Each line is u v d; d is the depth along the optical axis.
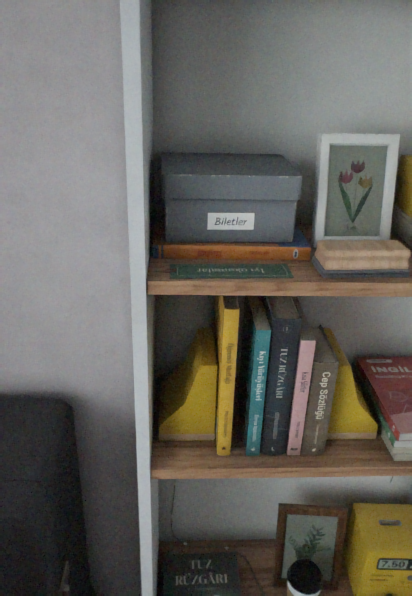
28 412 0.902
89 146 0.779
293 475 0.756
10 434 0.851
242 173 0.650
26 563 0.735
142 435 0.705
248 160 0.722
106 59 0.729
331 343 0.798
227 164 0.694
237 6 0.690
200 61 0.717
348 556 1.064
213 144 0.766
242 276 0.628
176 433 0.782
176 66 0.718
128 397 0.981
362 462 0.765
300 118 0.756
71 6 0.699
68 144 0.776
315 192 0.709
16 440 0.839
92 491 1.079
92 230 0.836
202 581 1.001
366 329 0.918
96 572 1.187
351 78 0.736
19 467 0.787
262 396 0.724
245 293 0.624
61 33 0.712
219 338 0.735
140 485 0.744
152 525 0.814
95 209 0.821
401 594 0.997
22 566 0.737
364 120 0.762
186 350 0.918
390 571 0.969
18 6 0.696
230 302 0.686
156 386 0.915
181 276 0.622
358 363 0.911
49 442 0.843
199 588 0.988
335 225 0.723
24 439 0.842
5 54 0.720
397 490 1.093
